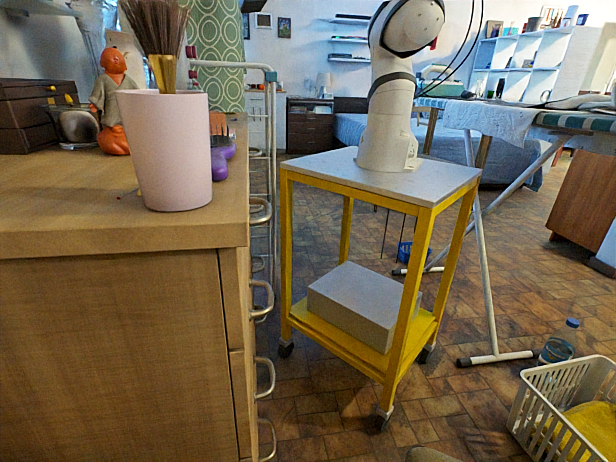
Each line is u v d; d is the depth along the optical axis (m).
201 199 0.287
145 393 0.348
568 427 0.787
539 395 0.851
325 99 4.101
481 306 1.534
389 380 0.881
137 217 0.266
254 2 0.438
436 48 4.453
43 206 0.280
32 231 0.241
